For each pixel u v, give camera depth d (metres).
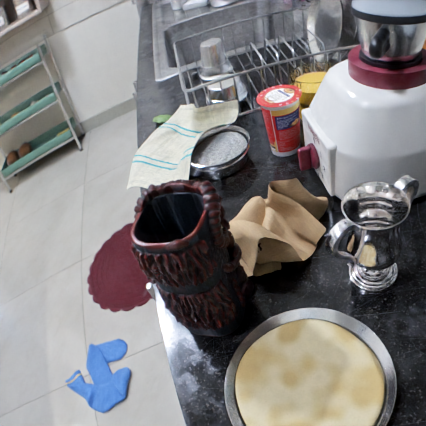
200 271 0.397
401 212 0.472
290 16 1.021
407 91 0.493
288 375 0.480
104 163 1.956
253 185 0.642
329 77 0.522
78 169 1.946
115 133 2.101
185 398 0.471
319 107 0.546
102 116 2.120
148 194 0.380
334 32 0.741
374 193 0.480
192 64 0.873
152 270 0.381
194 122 0.680
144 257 0.365
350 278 0.554
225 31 1.183
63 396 1.307
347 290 0.551
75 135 1.926
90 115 2.066
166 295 0.429
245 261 0.534
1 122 1.614
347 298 0.545
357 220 0.501
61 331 1.441
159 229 0.420
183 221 0.430
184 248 0.368
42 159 2.034
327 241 0.435
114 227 1.714
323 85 0.534
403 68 0.481
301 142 0.697
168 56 0.970
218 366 0.493
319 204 0.570
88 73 1.821
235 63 0.864
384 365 0.493
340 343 0.502
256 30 1.236
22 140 1.854
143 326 1.471
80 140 2.098
